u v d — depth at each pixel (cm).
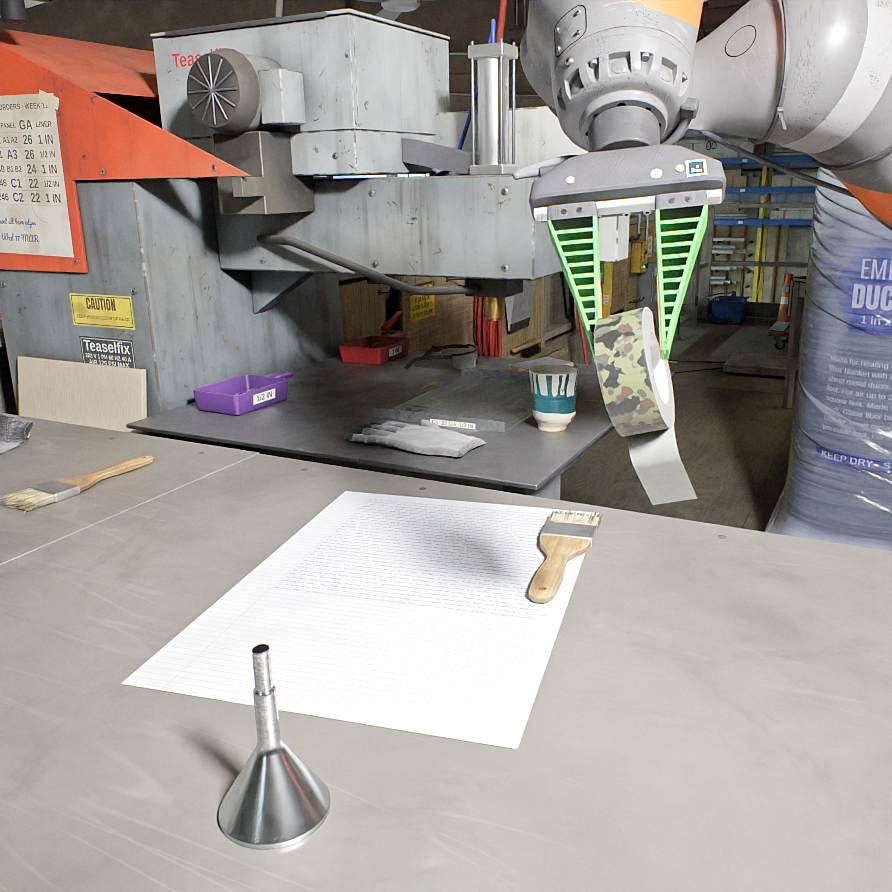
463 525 91.4
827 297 265.3
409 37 152.2
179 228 158.9
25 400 173.0
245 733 57.8
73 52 167.6
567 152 153.9
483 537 88.2
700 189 59.7
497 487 155.6
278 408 160.5
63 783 53.4
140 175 146.2
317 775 53.6
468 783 52.6
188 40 151.0
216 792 52.3
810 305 275.7
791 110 70.3
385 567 81.9
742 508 363.7
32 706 61.4
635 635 69.1
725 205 809.9
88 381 164.1
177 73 154.0
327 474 108.5
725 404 527.2
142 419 155.0
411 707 60.1
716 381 585.7
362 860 46.8
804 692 61.0
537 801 51.0
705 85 73.7
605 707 59.8
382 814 50.2
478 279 151.9
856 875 45.1
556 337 510.1
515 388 171.3
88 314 162.1
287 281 173.5
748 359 613.6
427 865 46.4
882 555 82.4
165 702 61.5
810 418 278.6
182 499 101.0
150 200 152.1
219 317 170.9
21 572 82.8
